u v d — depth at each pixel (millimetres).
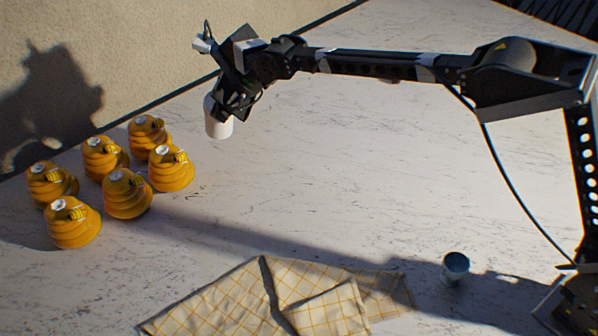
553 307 847
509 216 1001
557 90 529
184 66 1407
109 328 884
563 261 920
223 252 984
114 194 992
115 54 1235
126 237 1027
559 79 549
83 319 900
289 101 1314
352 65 755
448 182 1076
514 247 949
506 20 1528
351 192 1074
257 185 1107
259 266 947
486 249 950
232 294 914
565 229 970
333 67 745
